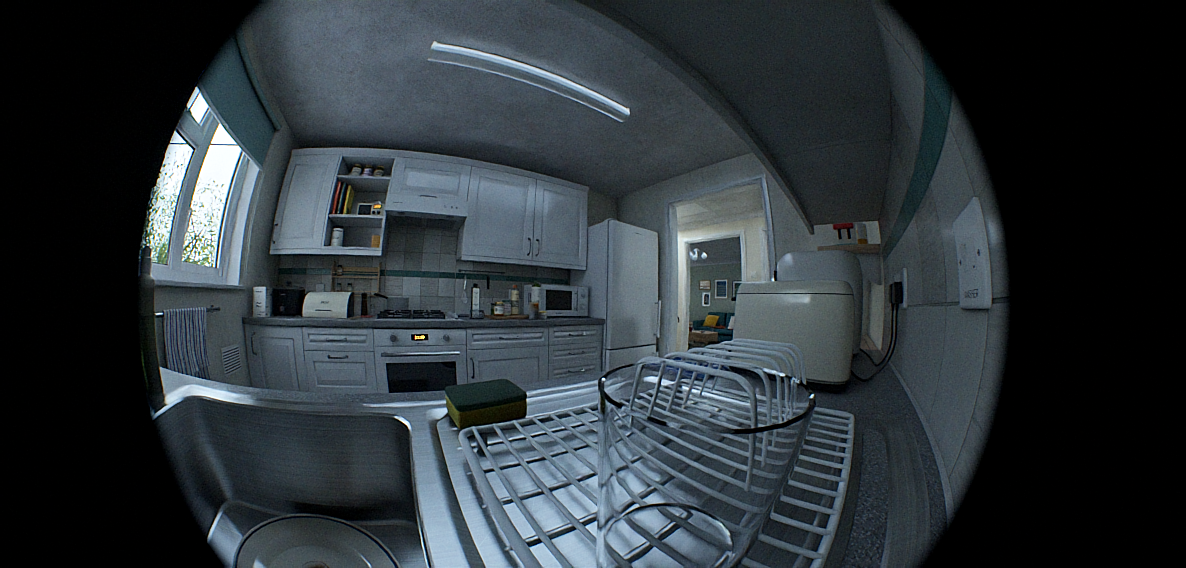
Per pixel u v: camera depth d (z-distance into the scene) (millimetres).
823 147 310
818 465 147
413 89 1063
